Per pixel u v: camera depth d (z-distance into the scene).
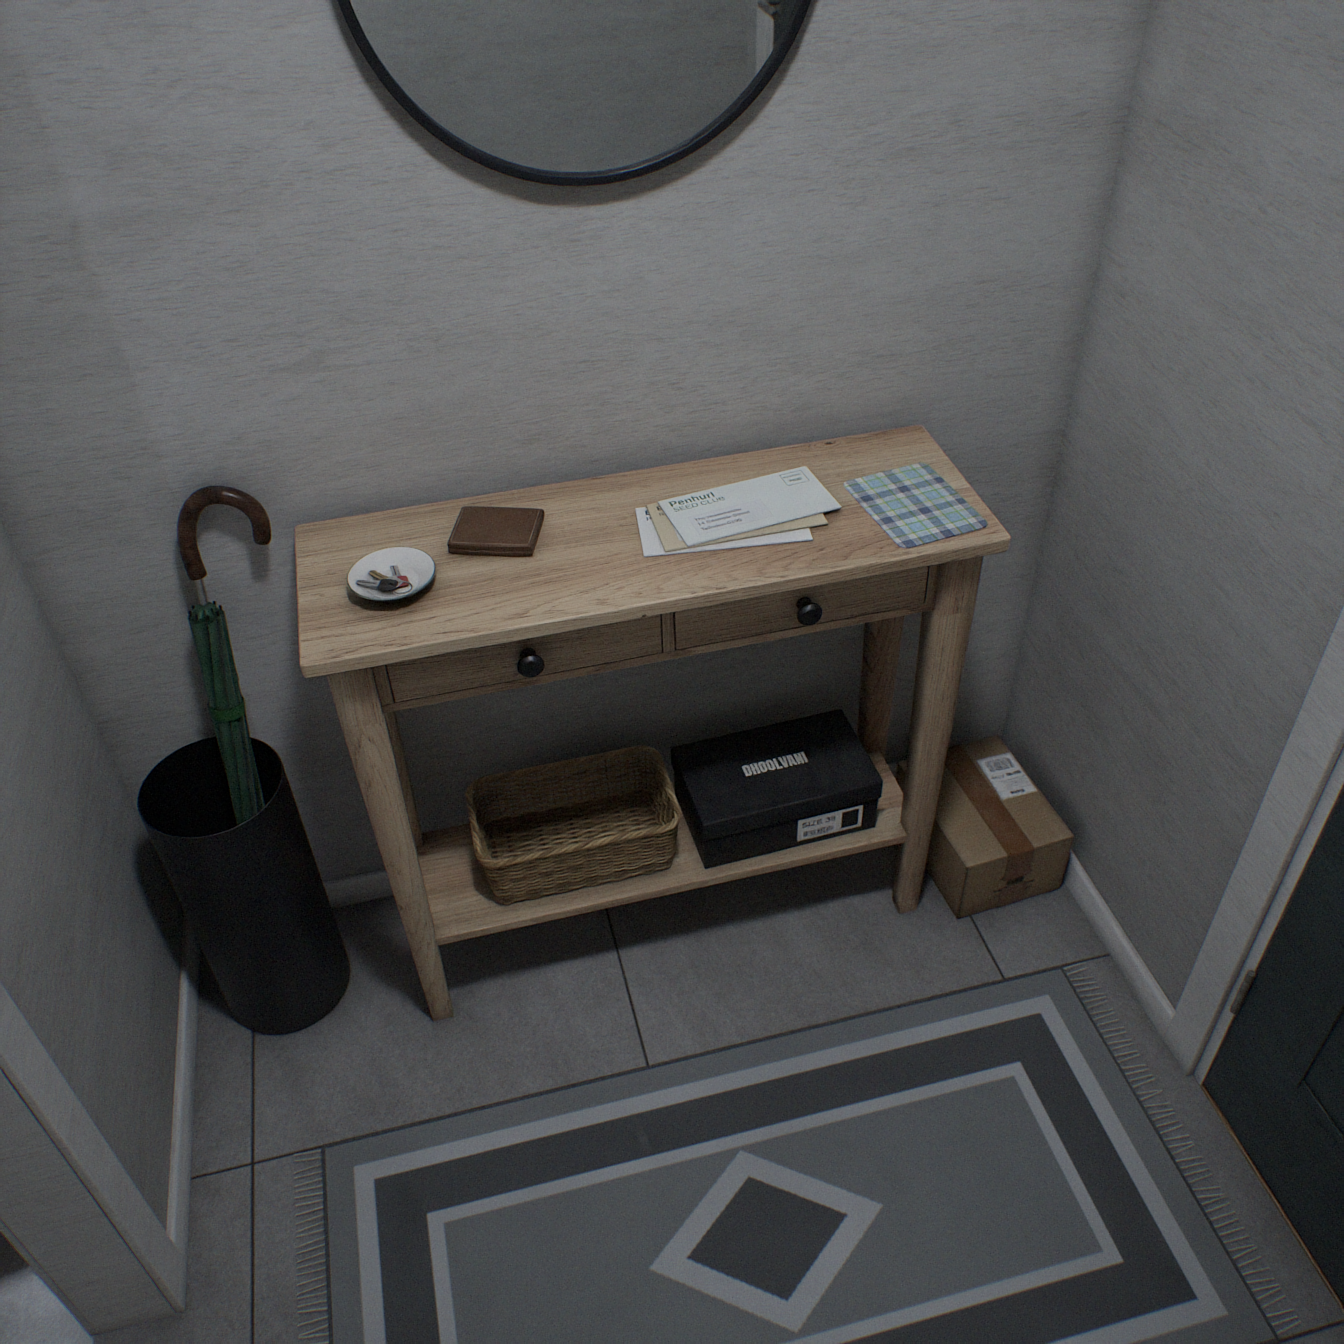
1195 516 1.628
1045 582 2.069
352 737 1.568
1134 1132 1.825
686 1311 1.654
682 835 2.024
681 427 1.746
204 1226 1.765
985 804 2.135
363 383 1.587
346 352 1.555
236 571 1.716
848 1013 1.995
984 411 1.859
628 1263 1.704
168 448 1.578
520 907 1.924
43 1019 1.410
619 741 2.112
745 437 1.783
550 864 1.876
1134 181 1.623
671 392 1.706
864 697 2.089
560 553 1.601
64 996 1.488
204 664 1.710
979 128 1.574
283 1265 1.721
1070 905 2.143
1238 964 1.707
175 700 1.830
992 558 2.056
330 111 1.374
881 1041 1.949
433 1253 1.721
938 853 2.136
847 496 1.680
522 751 2.071
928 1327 1.631
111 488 1.593
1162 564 1.723
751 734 2.040
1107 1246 1.702
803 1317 1.644
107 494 1.597
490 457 1.701
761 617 1.629
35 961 1.419
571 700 2.025
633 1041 1.968
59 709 1.667
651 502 1.683
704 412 1.740
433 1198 1.780
